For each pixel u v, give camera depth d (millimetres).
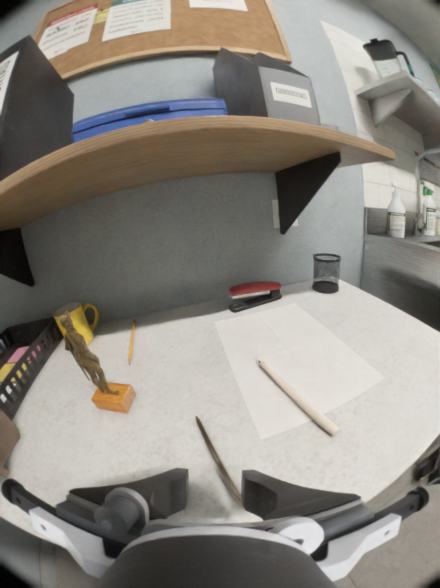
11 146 120
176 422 226
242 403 250
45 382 277
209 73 338
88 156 164
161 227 478
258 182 494
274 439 192
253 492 79
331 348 324
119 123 199
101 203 414
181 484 82
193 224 496
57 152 139
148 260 498
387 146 528
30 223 363
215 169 401
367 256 648
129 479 143
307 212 557
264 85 183
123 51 230
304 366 297
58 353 373
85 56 195
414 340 282
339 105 438
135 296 522
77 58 188
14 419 172
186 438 203
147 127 161
